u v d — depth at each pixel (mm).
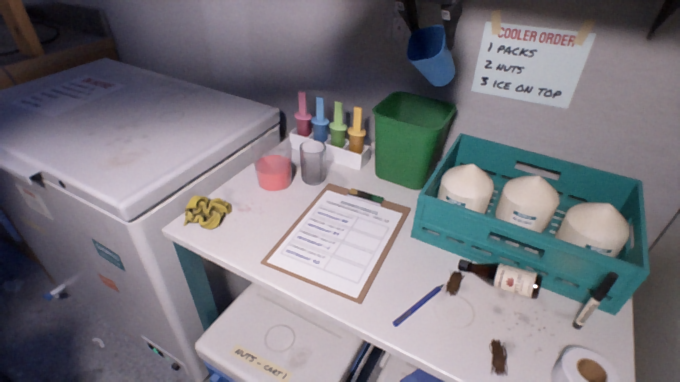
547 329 679
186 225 866
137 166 920
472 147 977
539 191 792
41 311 1582
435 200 764
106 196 832
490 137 989
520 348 649
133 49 1519
